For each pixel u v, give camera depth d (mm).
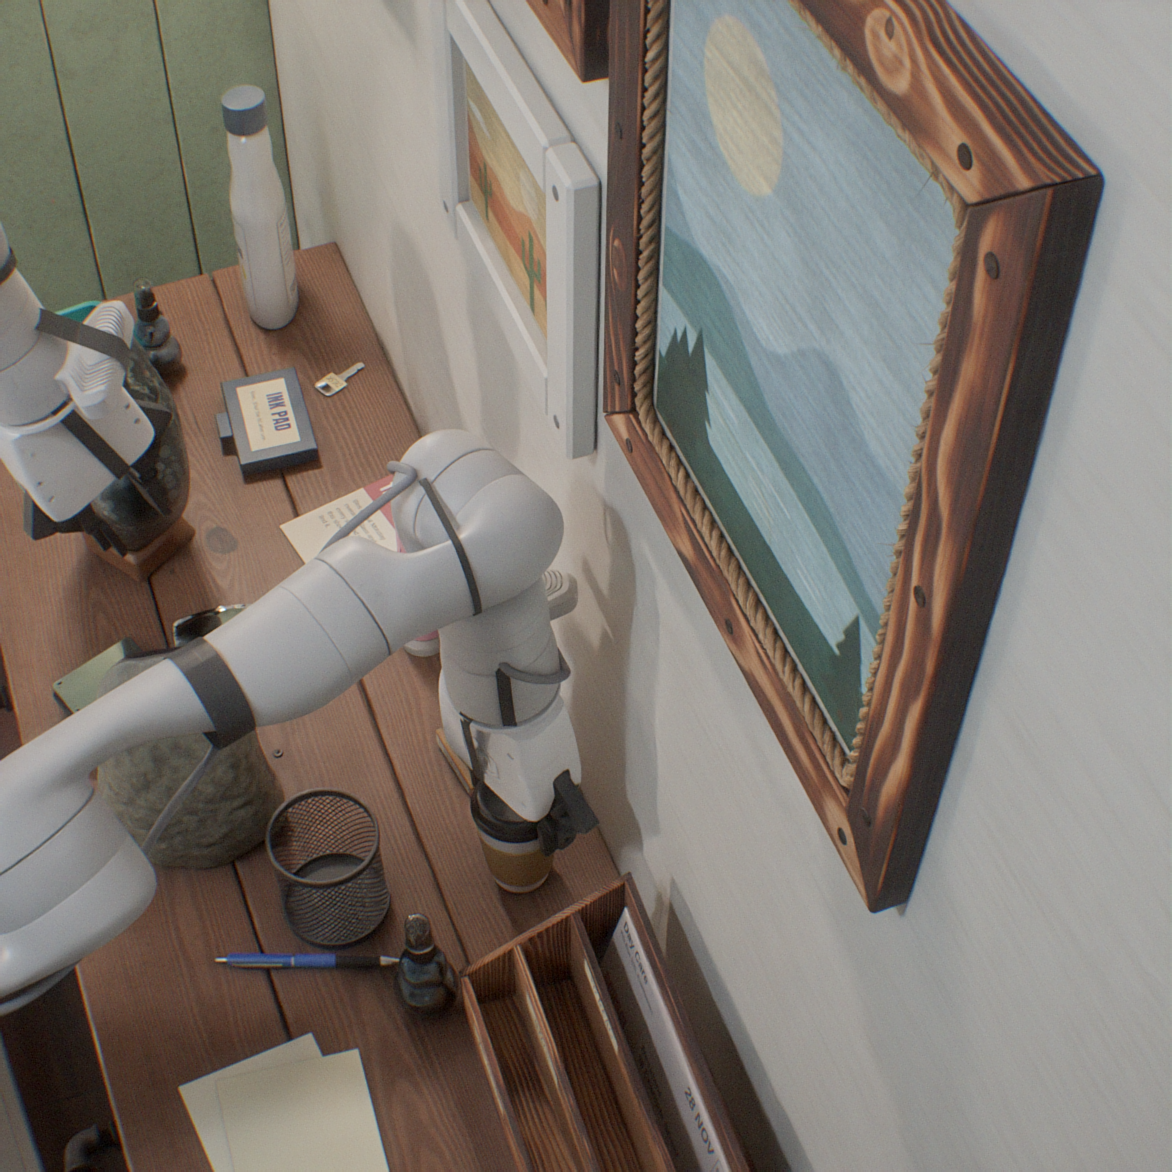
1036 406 582
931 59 551
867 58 592
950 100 548
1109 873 630
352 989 1338
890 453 694
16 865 925
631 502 1092
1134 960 627
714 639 1008
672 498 942
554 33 910
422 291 1521
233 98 1630
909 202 618
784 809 971
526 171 1075
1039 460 601
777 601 864
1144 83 480
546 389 1135
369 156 1585
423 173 1392
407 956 1275
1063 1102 717
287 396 1710
